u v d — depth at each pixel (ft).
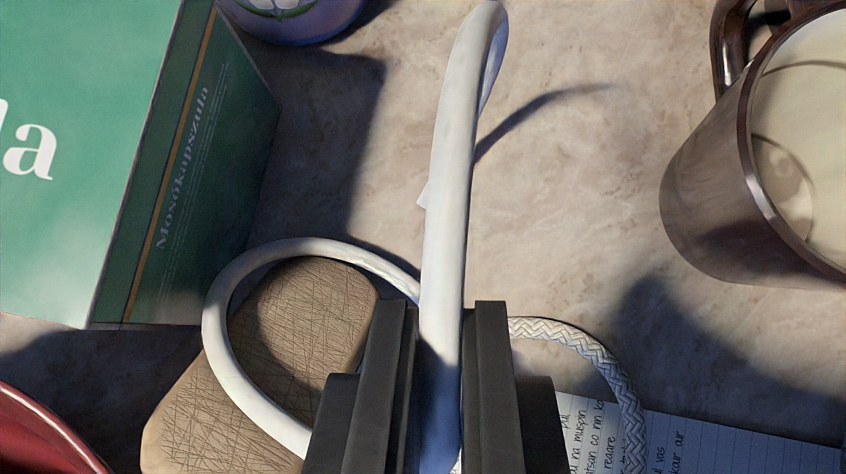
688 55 0.897
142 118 0.517
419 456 0.358
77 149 0.513
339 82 0.887
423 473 0.377
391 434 0.257
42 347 0.824
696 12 0.908
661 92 0.888
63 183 0.508
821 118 0.768
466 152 0.322
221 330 0.601
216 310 0.620
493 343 0.302
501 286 0.842
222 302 0.633
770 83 0.717
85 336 0.827
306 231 0.852
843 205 0.787
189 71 0.577
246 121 0.750
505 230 0.854
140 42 0.528
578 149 0.873
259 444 0.536
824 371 0.827
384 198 0.860
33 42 0.527
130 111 0.518
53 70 0.523
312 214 0.855
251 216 0.842
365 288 0.754
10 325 0.828
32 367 0.820
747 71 0.575
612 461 0.803
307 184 0.862
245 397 0.544
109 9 0.533
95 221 0.503
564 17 0.905
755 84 0.569
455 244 0.314
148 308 0.593
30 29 0.529
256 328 0.648
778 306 0.840
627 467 0.783
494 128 0.877
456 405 0.339
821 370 0.827
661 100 0.886
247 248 0.847
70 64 0.524
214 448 0.520
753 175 0.553
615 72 0.892
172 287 0.637
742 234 0.616
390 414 0.261
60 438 0.546
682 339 0.832
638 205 0.861
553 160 0.870
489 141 0.874
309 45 0.895
